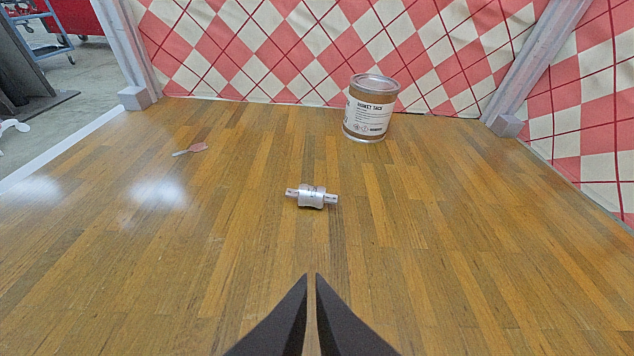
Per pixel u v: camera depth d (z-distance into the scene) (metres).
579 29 0.373
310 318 0.196
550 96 0.419
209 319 0.190
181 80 0.493
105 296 0.197
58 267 0.212
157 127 0.410
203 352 0.173
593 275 0.246
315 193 0.276
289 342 0.068
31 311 0.184
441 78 0.485
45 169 0.309
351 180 0.338
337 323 0.073
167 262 0.224
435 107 0.530
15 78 1.963
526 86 0.444
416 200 0.316
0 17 1.658
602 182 0.333
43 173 0.303
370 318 0.200
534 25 0.416
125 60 0.427
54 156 0.335
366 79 0.402
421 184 0.342
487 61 0.456
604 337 0.199
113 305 0.192
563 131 0.395
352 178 0.341
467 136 0.468
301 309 0.087
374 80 0.401
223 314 0.194
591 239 0.284
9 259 0.214
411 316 0.203
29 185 0.286
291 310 0.080
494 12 0.403
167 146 0.369
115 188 0.293
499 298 0.220
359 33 0.427
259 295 0.208
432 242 0.265
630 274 0.250
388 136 0.444
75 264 0.216
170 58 0.462
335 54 0.455
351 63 0.463
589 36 0.360
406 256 0.249
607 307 0.220
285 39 0.439
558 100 0.406
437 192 0.331
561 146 0.395
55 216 0.254
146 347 0.173
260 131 0.424
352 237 0.262
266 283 0.216
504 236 0.279
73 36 3.852
